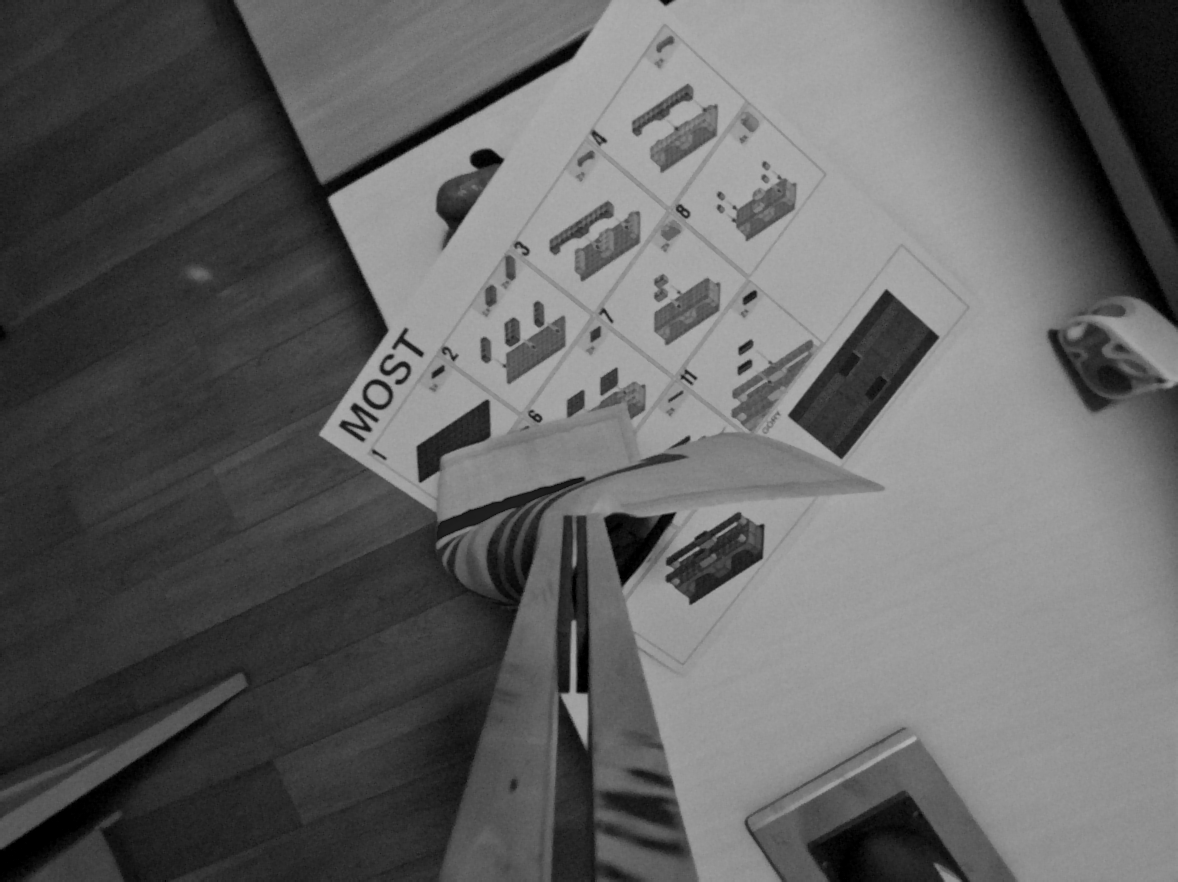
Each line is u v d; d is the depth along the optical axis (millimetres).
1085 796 301
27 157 1164
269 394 1128
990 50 290
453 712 1115
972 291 296
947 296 293
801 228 280
